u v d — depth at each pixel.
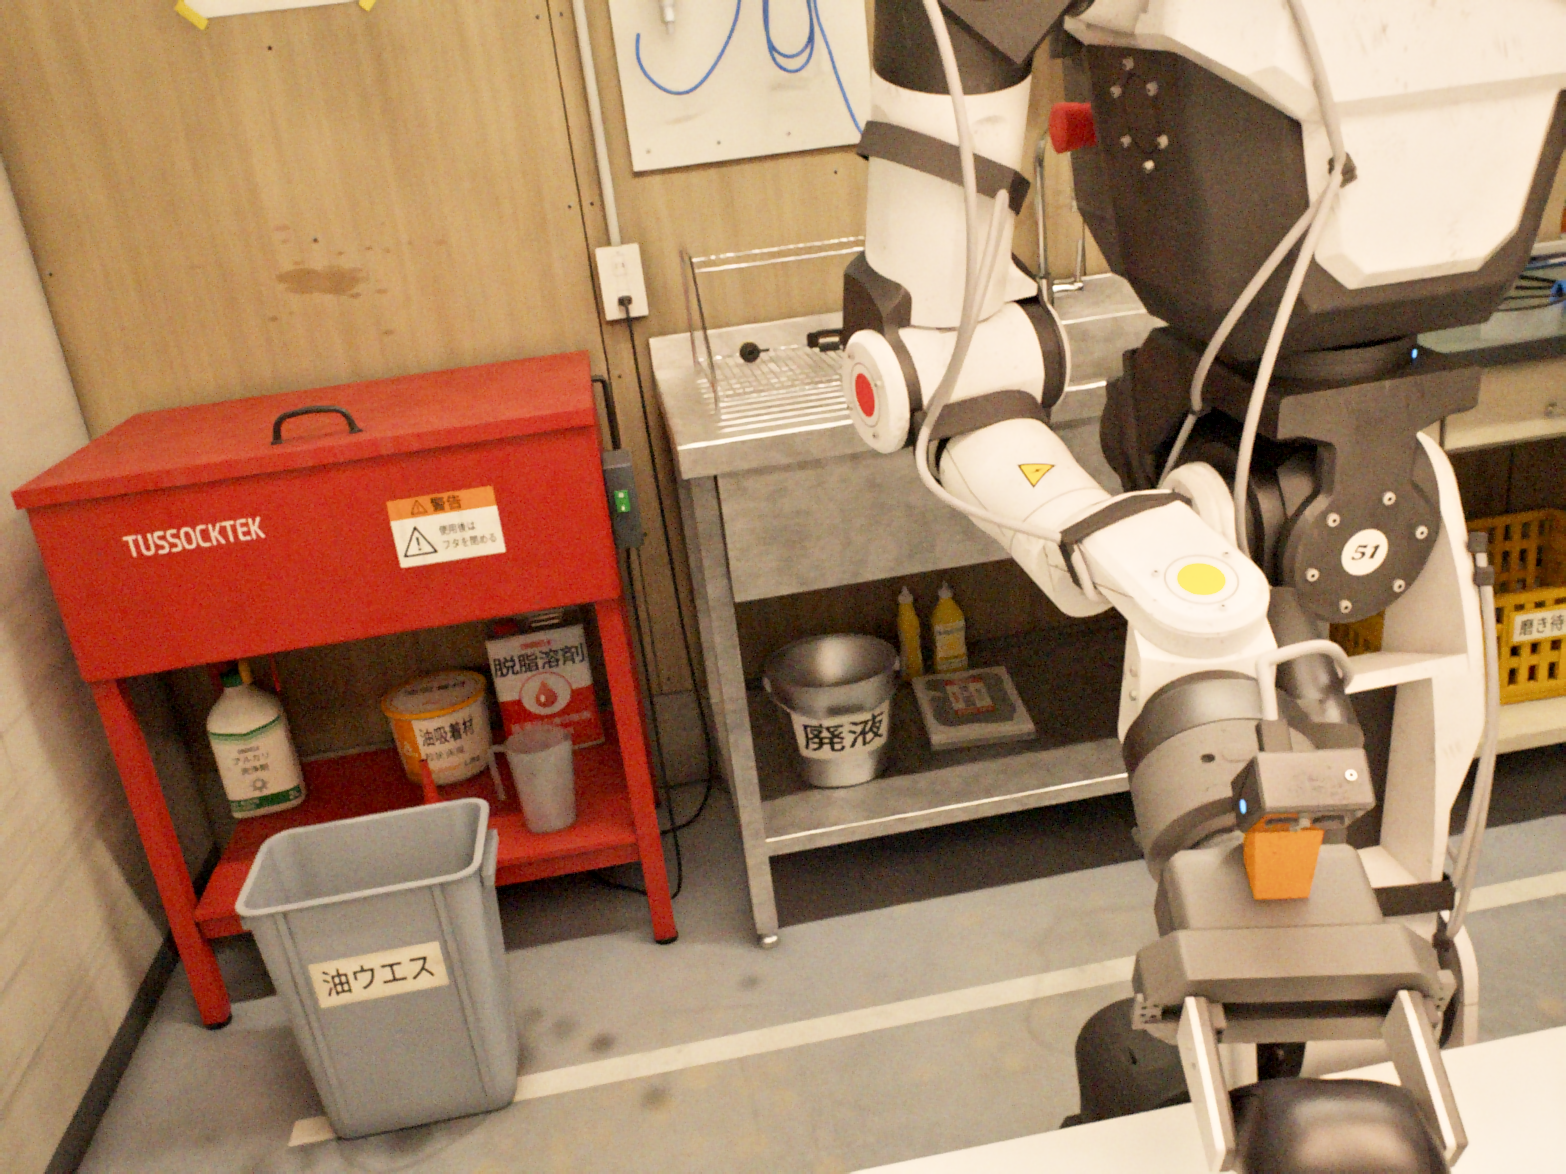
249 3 2.072
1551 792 2.260
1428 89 0.647
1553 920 1.940
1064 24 0.770
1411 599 0.875
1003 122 0.716
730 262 2.320
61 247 2.150
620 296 2.264
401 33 2.120
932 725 2.277
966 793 2.098
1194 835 0.575
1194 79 0.673
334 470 1.796
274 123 2.136
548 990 2.067
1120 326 2.359
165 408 2.259
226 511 1.792
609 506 1.923
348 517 1.820
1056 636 2.668
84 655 1.829
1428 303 0.727
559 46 2.162
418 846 1.855
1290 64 0.628
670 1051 1.896
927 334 0.794
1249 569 0.637
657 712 2.591
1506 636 2.117
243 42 2.091
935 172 0.715
